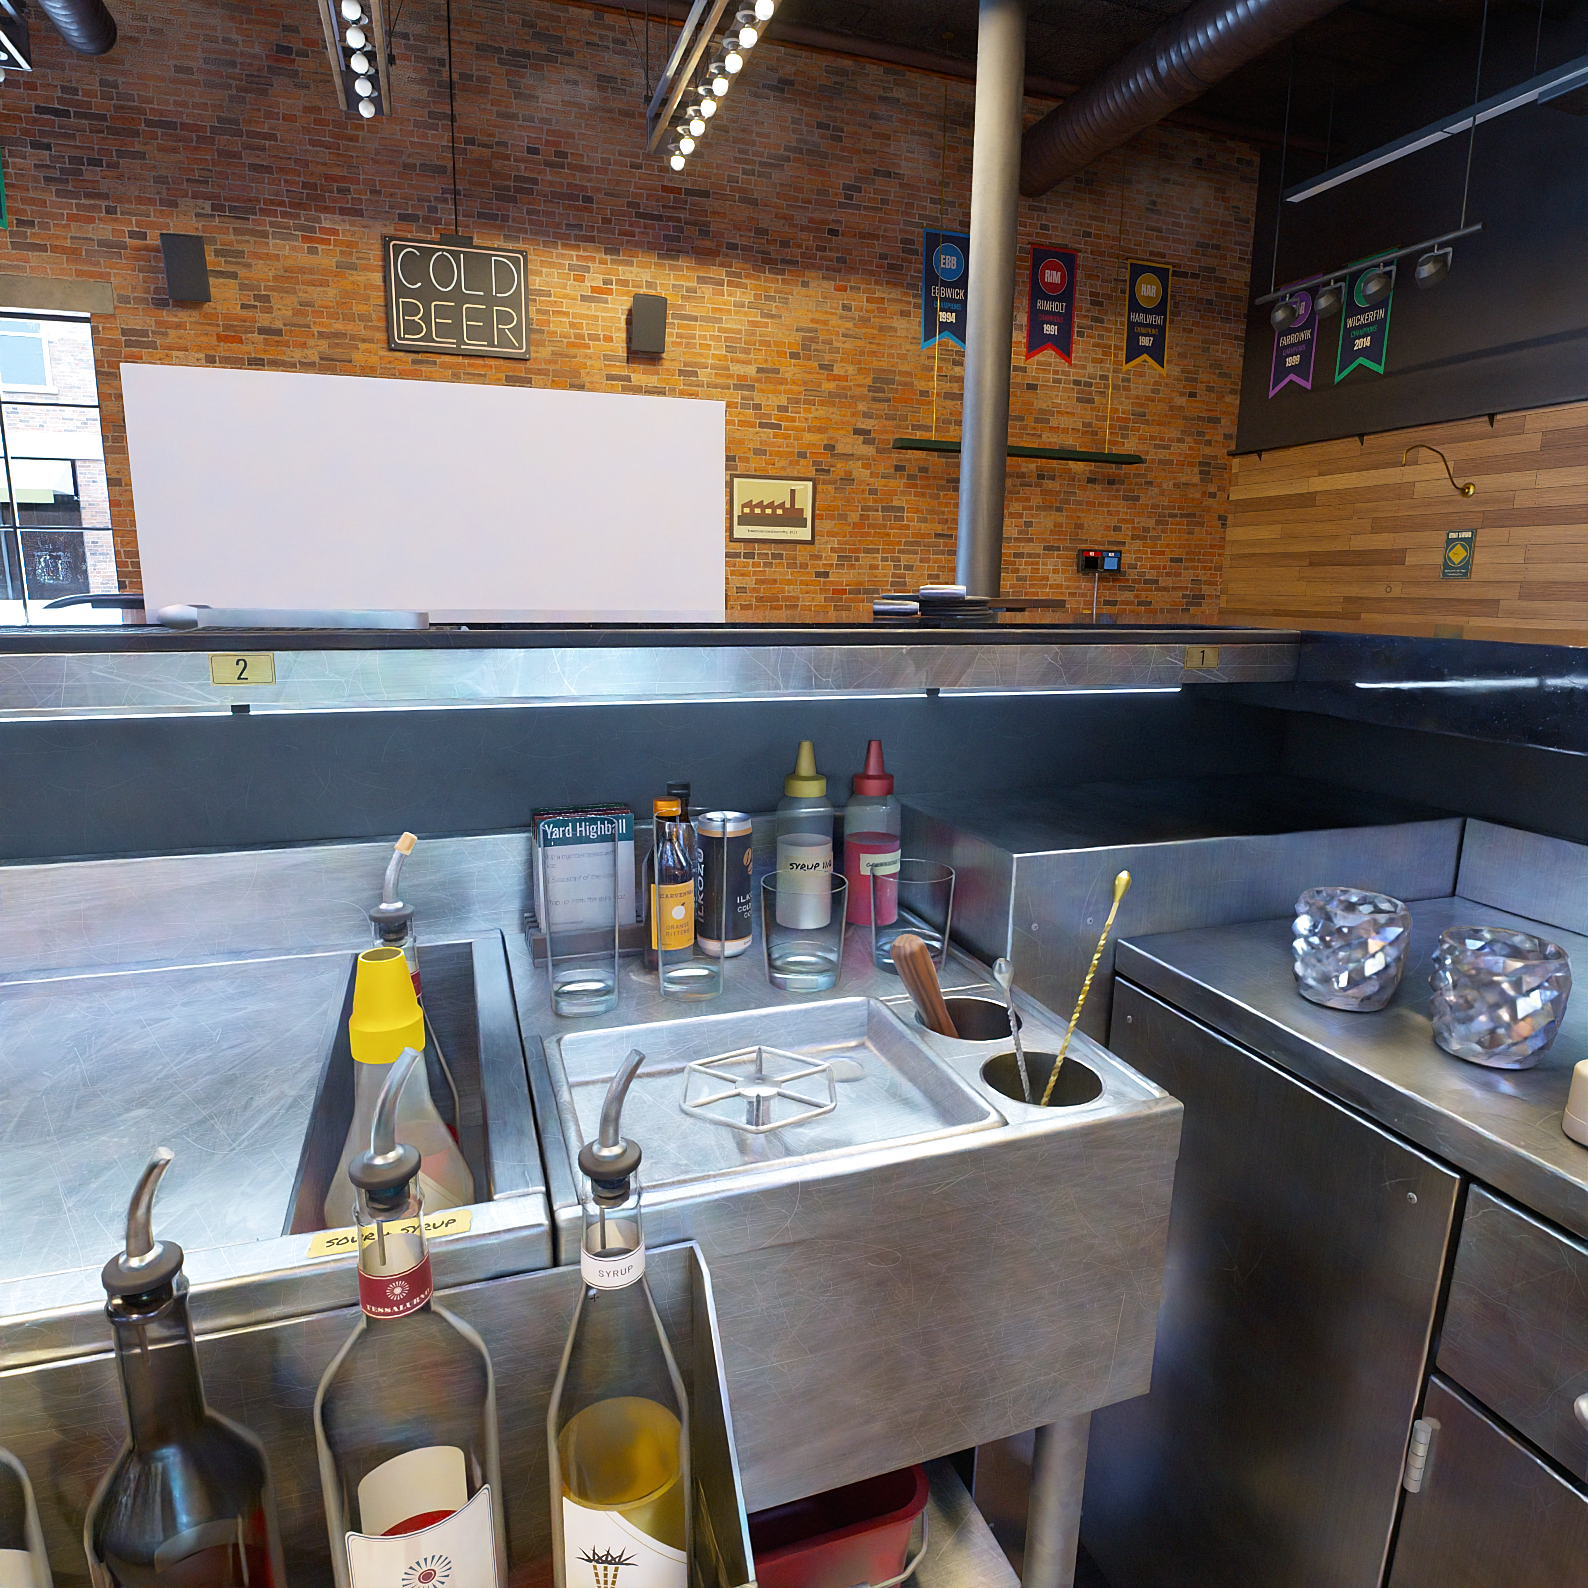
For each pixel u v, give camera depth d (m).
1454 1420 0.627
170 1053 0.758
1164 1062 0.882
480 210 7.608
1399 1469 0.667
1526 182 7.338
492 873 0.991
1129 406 9.800
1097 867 0.918
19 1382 0.456
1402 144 6.170
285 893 0.931
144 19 6.685
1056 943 0.920
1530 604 7.517
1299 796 1.164
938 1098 0.729
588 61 7.643
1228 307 9.949
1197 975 0.849
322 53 7.066
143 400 1.770
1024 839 0.943
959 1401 0.666
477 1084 1.001
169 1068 0.734
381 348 7.577
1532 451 7.427
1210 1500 0.850
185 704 0.658
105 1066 0.735
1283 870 0.996
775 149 8.229
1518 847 1.014
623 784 1.042
